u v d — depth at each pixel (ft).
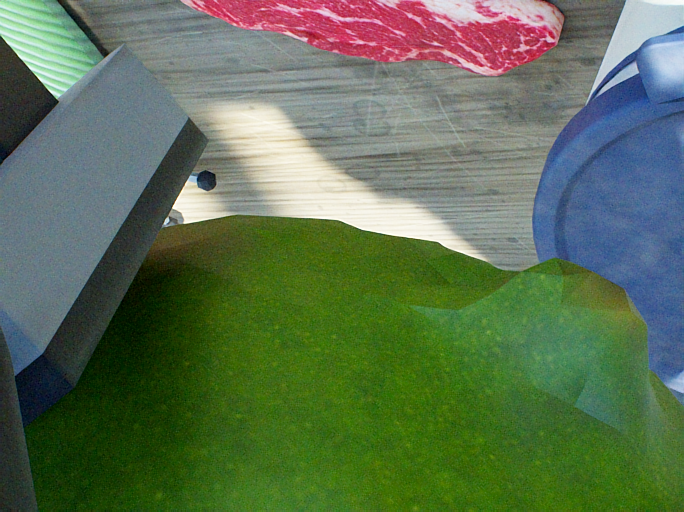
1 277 0.200
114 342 0.289
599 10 1.397
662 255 1.223
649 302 1.274
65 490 0.273
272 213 1.779
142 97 0.285
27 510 0.164
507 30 1.403
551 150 1.191
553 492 0.279
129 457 0.272
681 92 1.068
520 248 1.702
